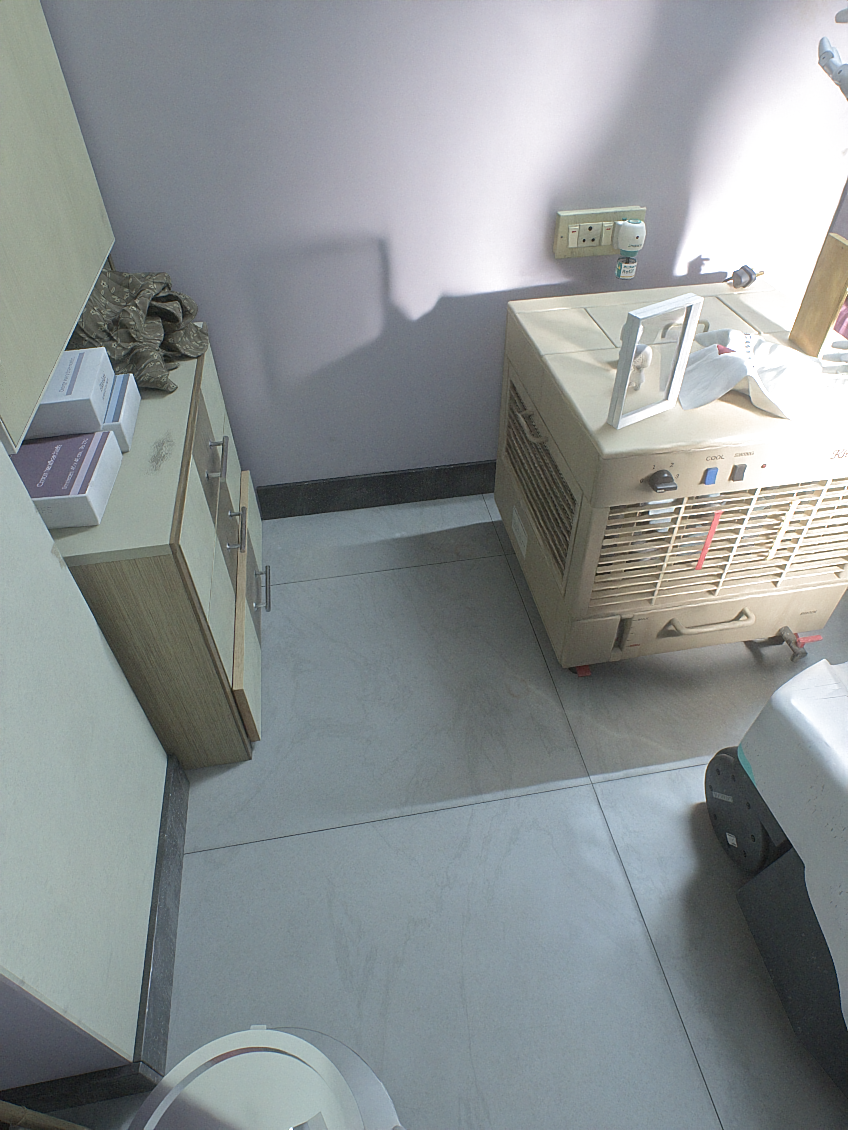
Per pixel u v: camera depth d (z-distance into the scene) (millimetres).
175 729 1135
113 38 1053
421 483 1731
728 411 1020
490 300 1445
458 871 1085
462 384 1570
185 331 1260
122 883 871
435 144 1228
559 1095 878
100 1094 855
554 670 1370
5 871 608
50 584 775
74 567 868
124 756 936
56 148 981
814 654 1389
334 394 1532
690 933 1014
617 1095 877
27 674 695
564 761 1223
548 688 1338
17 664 677
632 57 1188
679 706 1303
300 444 1606
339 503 1729
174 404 1118
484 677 1360
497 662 1387
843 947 800
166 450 1021
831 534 1225
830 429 989
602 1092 879
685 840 1115
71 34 1042
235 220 1256
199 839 1129
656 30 1167
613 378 1097
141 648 990
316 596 1529
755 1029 926
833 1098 871
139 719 1017
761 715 906
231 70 1105
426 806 1165
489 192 1298
